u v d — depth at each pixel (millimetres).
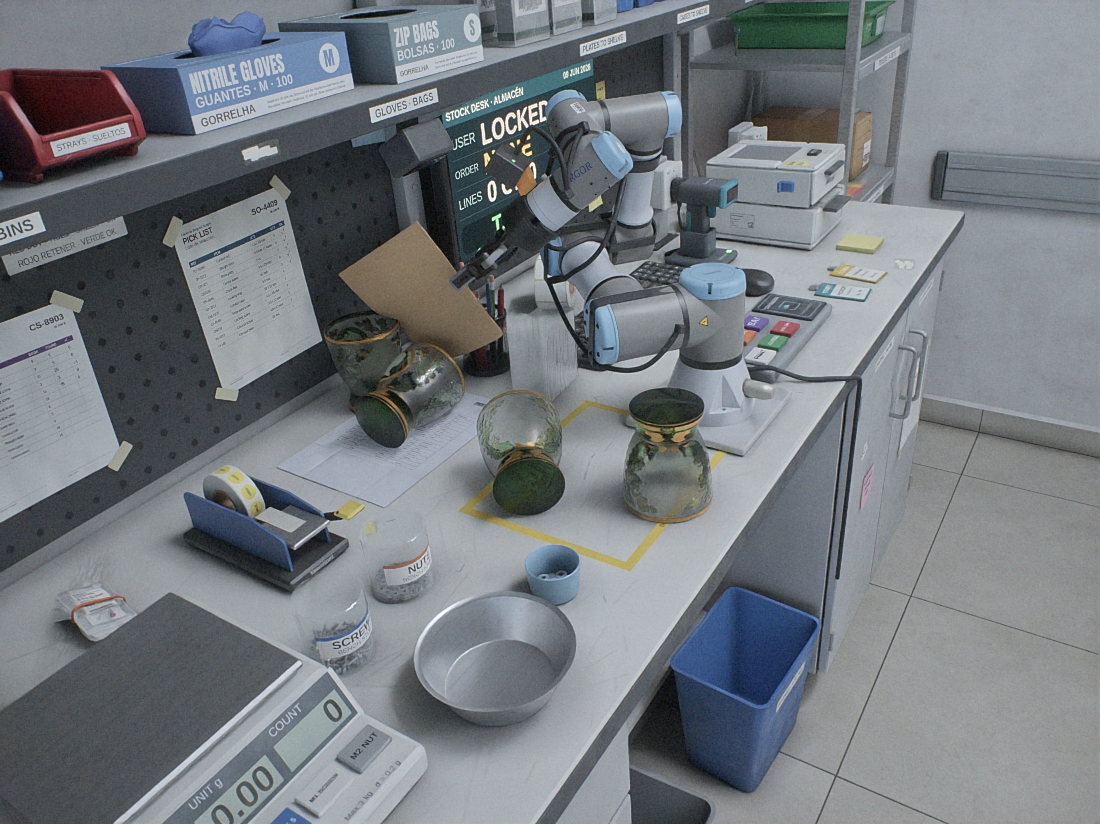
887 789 1752
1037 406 2704
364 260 1260
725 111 2554
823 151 1836
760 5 2428
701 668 1822
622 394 1356
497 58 1192
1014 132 2401
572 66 1657
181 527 1139
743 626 1900
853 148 2376
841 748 1844
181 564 1072
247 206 1212
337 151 1328
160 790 678
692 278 1171
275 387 1327
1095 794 1708
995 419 2788
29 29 953
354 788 728
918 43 2430
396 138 1056
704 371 1210
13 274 973
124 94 793
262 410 1316
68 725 737
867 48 2167
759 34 2267
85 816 658
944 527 2440
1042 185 2404
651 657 886
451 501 1144
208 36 934
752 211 1848
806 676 1820
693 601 952
